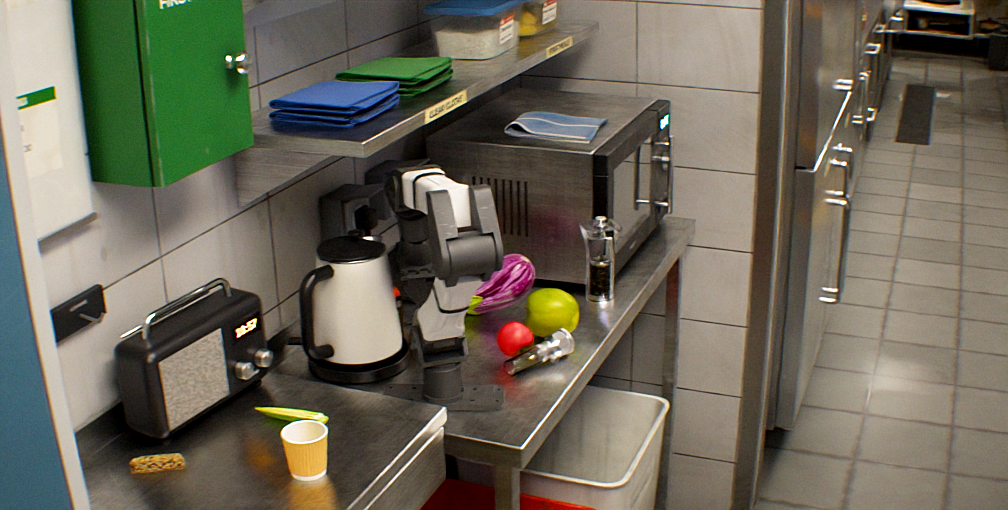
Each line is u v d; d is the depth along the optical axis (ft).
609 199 7.201
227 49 5.092
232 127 5.211
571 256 7.403
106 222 5.103
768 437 11.193
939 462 10.469
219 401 5.427
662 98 8.767
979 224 16.857
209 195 5.830
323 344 6.349
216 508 4.674
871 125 21.493
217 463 5.025
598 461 9.395
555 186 7.281
